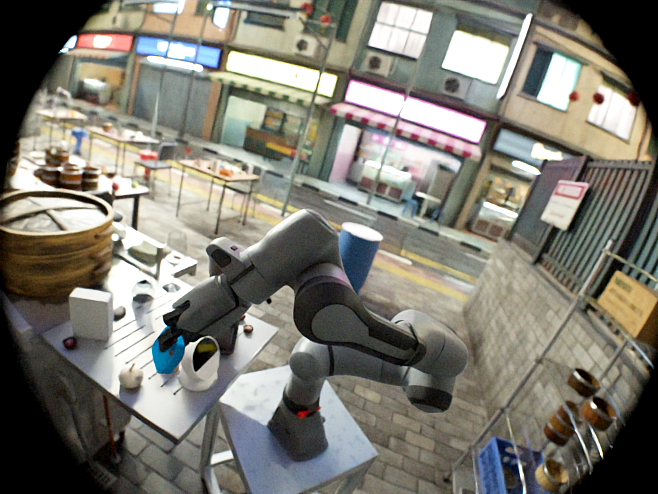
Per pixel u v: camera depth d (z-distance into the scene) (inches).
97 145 239.87
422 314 22.77
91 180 68.33
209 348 30.21
